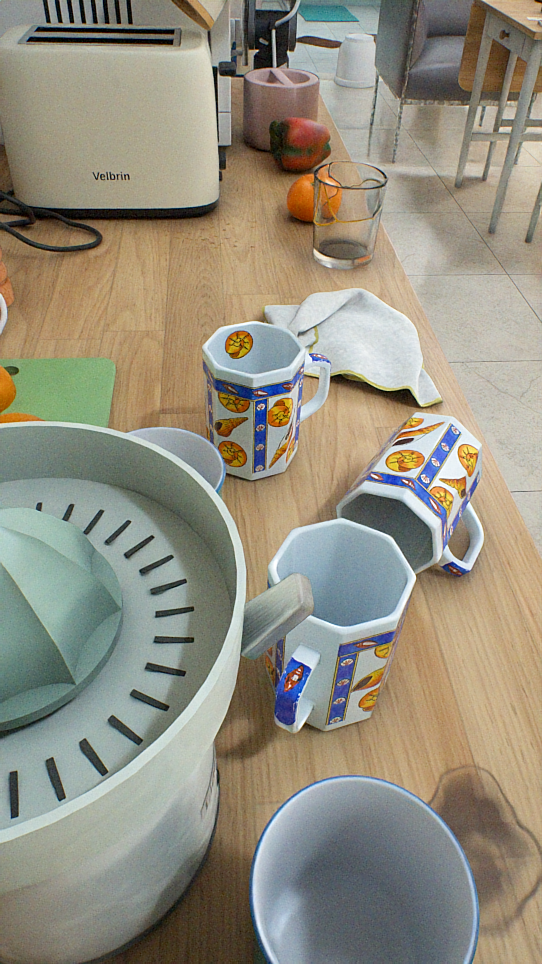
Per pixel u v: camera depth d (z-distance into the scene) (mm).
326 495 533
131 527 287
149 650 246
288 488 538
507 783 374
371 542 374
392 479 443
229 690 229
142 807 201
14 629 209
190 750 208
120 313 724
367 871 320
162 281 778
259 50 1232
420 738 391
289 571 382
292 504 525
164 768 197
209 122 841
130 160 843
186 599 261
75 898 250
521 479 1818
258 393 483
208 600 259
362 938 313
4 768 214
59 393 605
